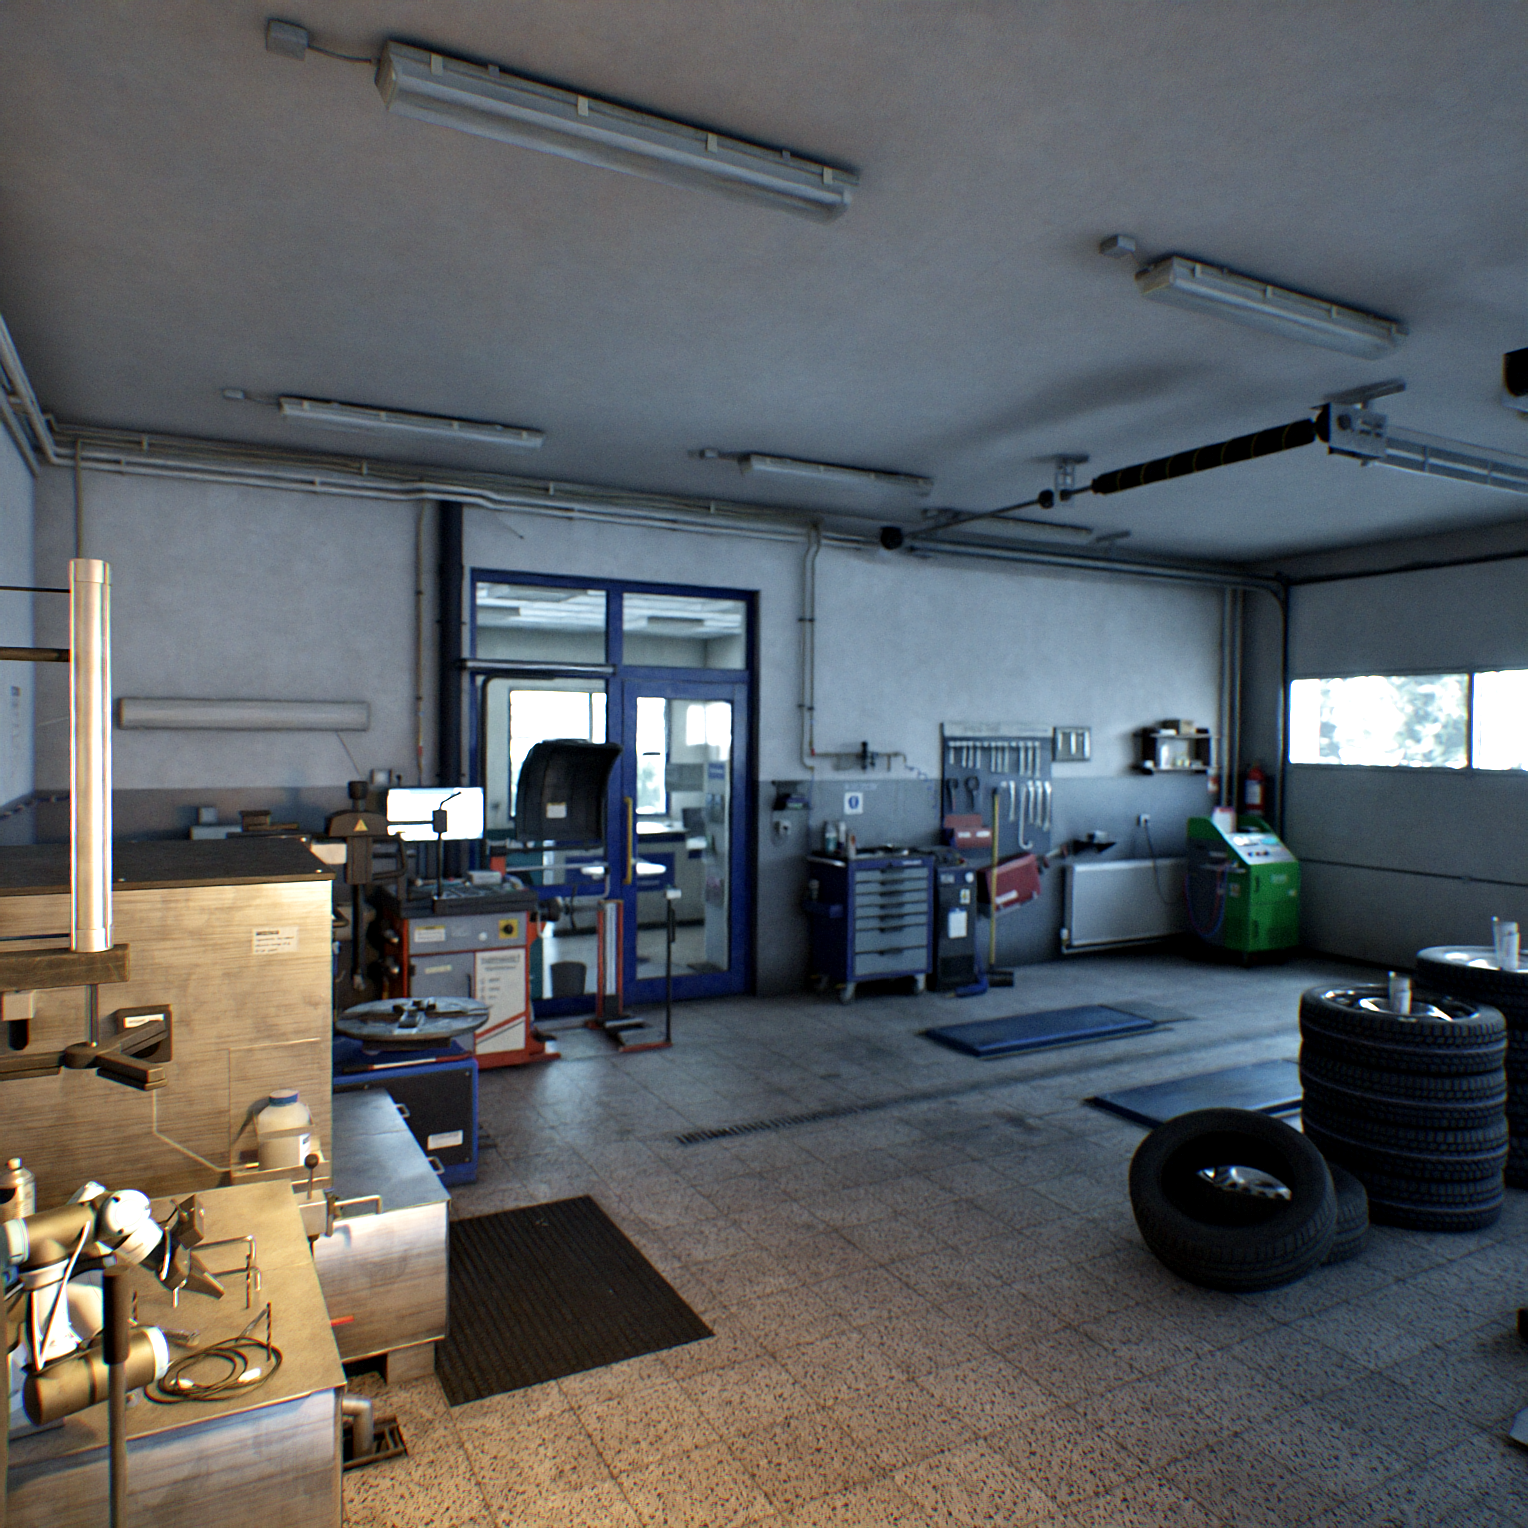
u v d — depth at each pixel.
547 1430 2.874
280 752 6.196
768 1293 3.598
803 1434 2.869
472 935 5.839
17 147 2.950
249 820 4.627
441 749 6.505
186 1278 1.749
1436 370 4.639
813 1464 2.750
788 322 4.190
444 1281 3.114
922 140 2.891
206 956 2.811
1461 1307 3.530
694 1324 3.388
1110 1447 2.824
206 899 2.808
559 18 2.406
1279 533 8.385
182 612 5.949
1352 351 4.426
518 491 6.743
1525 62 2.514
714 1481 2.684
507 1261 3.787
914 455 6.169
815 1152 4.822
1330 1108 4.301
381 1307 3.034
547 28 2.440
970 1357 3.234
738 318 4.154
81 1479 1.615
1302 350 4.424
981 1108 5.411
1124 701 9.248
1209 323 4.149
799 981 7.823
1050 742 8.844
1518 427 5.465
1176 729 9.336
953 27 2.424
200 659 5.996
